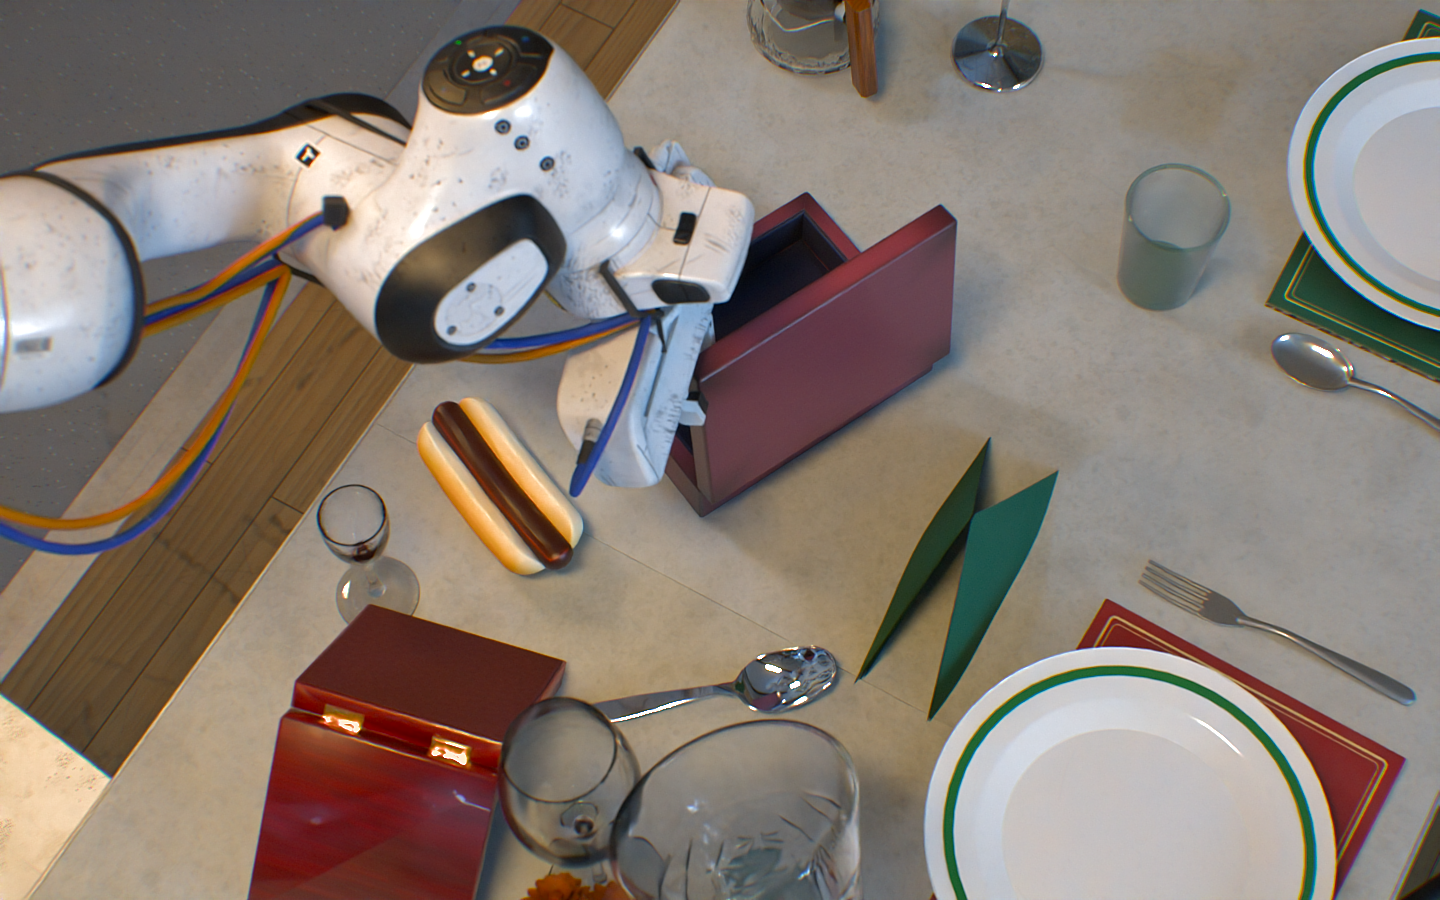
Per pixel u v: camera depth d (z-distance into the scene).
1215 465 1.645
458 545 1.620
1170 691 1.545
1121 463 1.646
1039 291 1.710
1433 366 1.674
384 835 1.455
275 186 1.290
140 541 2.440
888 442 1.655
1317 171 1.728
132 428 2.497
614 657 1.582
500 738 1.442
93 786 1.655
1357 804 1.528
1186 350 1.687
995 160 1.761
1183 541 1.619
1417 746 1.551
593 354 1.371
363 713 1.450
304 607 1.600
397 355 1.264
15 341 1.083
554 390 1.675
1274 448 1.651
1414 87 1.766
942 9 1.825
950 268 1.544
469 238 1.229
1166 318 1.699
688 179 1.418
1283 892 1.484
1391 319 1.692
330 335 2.550
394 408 1.669
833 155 1.764
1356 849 1.514
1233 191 1.748
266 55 2.718
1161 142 1.768
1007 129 1.774
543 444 1.655
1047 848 1.510
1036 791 1.527
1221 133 1.771
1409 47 1.774
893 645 1.585
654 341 1.361
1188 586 1.604
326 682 1.460
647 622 1.594
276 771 1.456
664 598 1.602
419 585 1.607
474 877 1.451
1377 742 1.552
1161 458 1.648
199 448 1.295
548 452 1.652
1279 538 1.620
